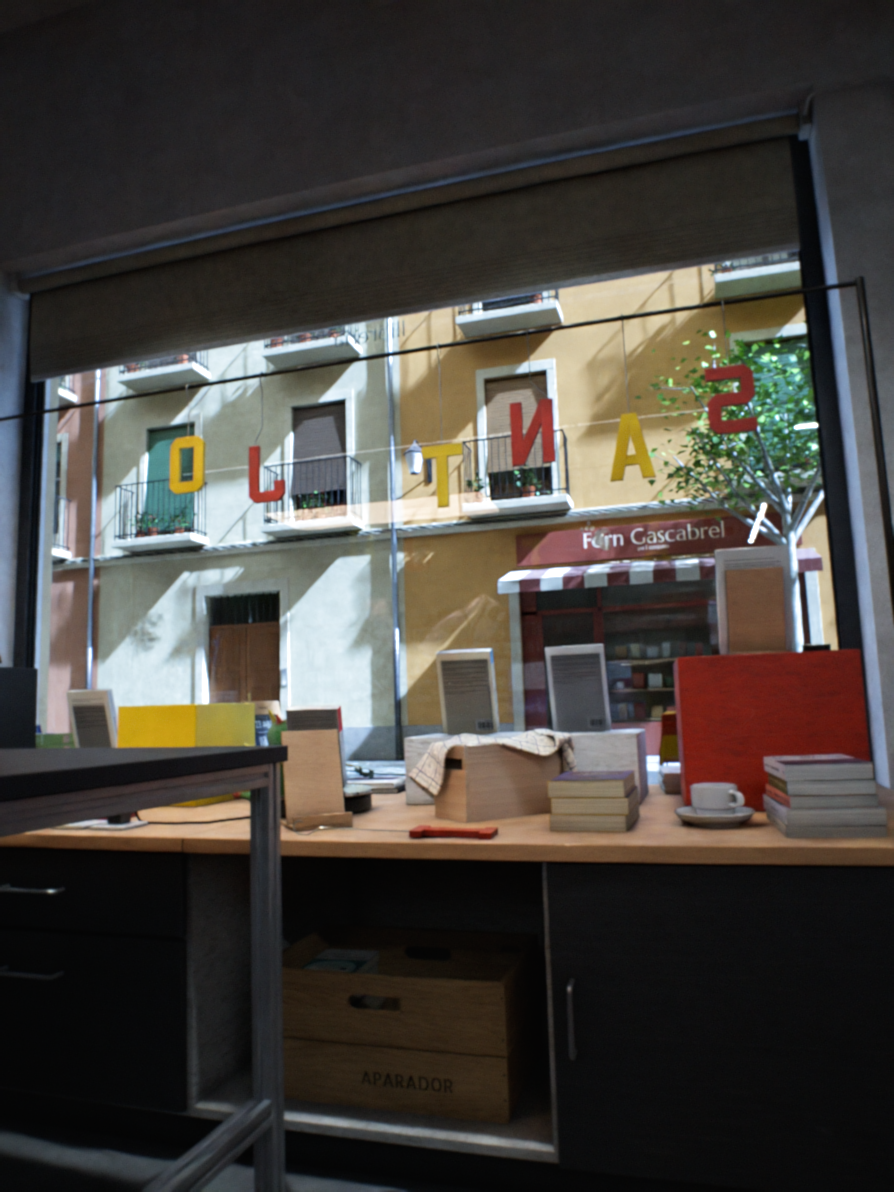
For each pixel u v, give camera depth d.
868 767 1.340
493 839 1.438
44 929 1.661
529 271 2.529
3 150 3.058
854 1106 1.202
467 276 2.585
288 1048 1.559
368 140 2.598
